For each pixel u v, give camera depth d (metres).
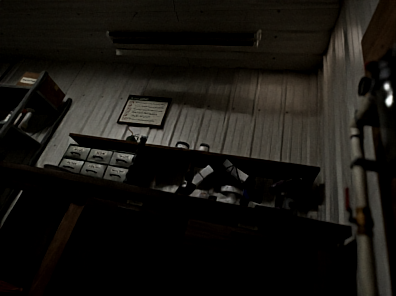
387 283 0.763
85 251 1.800
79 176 1.337
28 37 2.839
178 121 2.272
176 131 2.217
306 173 1.610
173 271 1.636
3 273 1.804
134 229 1.179
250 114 2.179
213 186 1.876
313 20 1.900
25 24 2.672
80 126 2.418
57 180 1.395
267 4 1.873
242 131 2.099
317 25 1.924
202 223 1.141
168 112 2.347
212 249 1.077
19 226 1.932
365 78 0.778
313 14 1.860
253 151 1.989
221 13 2.029
